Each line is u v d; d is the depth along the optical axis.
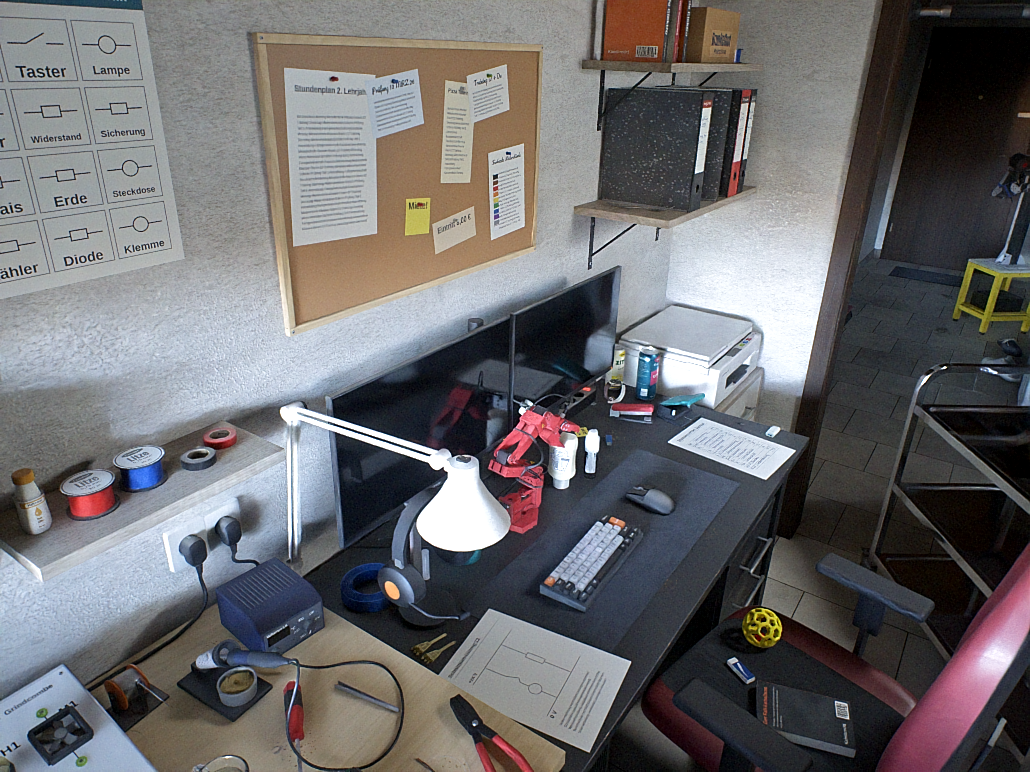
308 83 1.248
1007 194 4.835
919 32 6.158
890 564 2.512
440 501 1.081
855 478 3.358
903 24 2.160
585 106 2.029
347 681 1.205
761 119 2.471
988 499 2.369
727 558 1.623
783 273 2.598
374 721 1.135
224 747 1.086
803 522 3.028
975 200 6.488
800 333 2.633
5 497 1.019
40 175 0.949
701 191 2.109
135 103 1.025
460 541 1.055
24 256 0.958
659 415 2.236
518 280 1.970
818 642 1.726
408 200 1.525
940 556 2.547
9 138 0.910
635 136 2.085
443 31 1.497
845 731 1.491
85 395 1.075
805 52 2.331
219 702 1.145
